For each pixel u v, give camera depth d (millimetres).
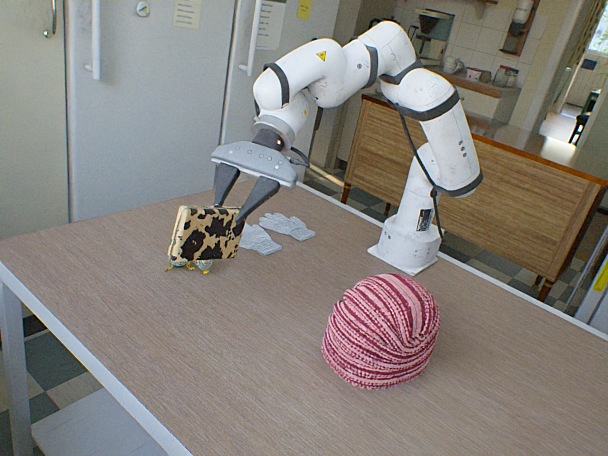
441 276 1148
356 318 757
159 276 939
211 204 1250
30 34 1316
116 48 1486
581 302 1810
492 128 2518
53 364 1649
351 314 765
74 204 1608
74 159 1539
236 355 791
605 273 1716
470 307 1053
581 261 3218
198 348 789
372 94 2708
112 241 1014
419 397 787
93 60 1394
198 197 1271
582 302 1786
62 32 1375
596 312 1758
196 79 1760
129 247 1007
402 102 918
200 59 1736
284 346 832
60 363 1658
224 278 974
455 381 836
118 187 1703
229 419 679
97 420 1228
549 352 963
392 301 752
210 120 1892
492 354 922
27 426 1137
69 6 1344
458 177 960
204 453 626
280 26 1960
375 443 690
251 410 700
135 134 1665
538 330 1025
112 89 1532
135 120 1642
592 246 3484
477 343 944
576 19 2933
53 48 1375
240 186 1384
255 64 1947
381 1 3482
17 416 1102
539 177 2200
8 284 918
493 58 3272
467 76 3094
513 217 2314
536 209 2240
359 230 1281
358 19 3370
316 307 947
